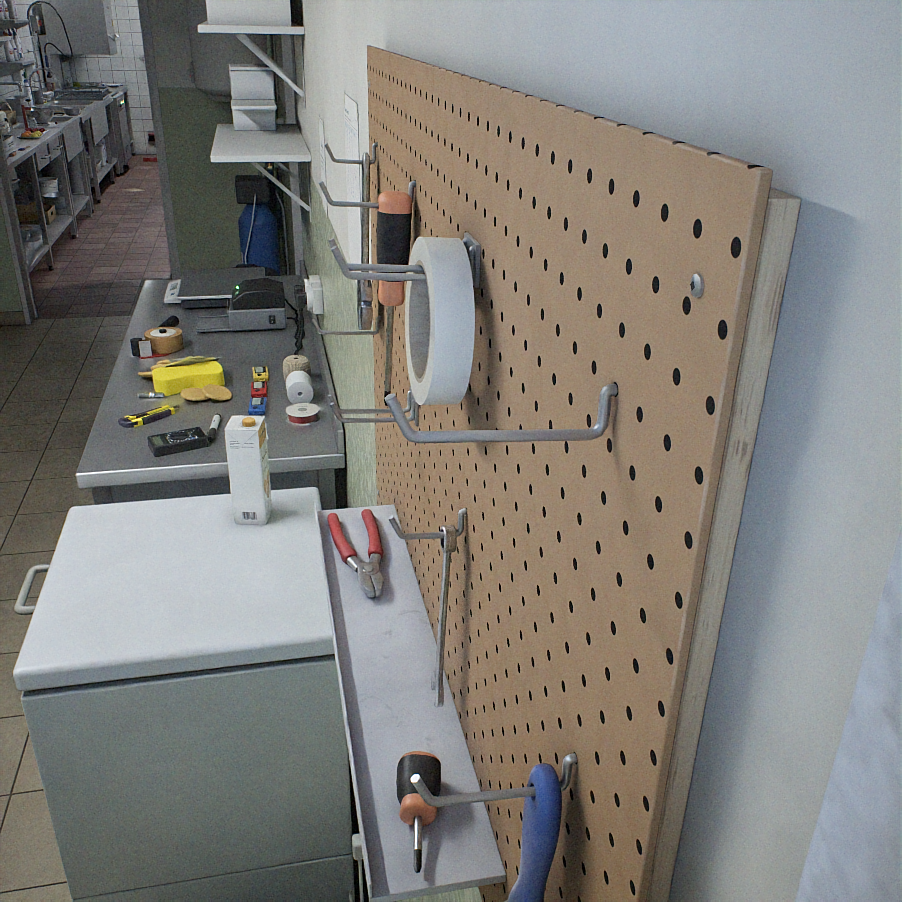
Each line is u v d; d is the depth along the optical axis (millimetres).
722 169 267
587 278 385
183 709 1560
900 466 233
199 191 5513
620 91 390
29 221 7254
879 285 235
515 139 475
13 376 4867
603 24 403
